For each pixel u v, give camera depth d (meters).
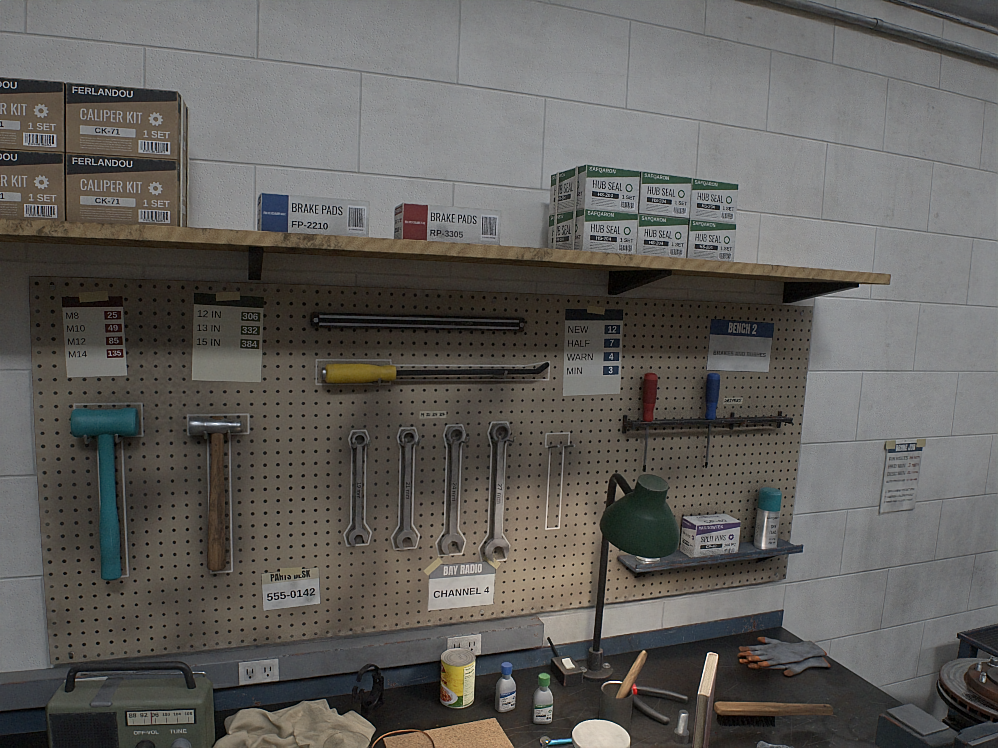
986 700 1.684
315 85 1.384
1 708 1.291
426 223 1.295
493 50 1.495
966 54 1.937
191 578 1.411
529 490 1.641
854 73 1.825
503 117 1.522
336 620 1.526
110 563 1.304
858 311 1.935
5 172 1.051
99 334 1.296
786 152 1.783
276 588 1.472
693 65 1.660
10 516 1.300
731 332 1.773
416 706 1.518
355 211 1.262
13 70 1.205
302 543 1.479
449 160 1.495
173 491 1.378
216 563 1.387
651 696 1.592
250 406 1.407
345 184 1.430
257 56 1.341
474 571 1.621
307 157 1.398
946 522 2.180
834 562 2.032
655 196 1.425
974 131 2.003
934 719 1.307
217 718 1.433
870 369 1.979
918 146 1.934
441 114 1.476
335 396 1.462
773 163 1.774
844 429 1.975
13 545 1.308
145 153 1.108
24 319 1.267
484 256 1.280
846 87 1.822
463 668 1.509
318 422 1.457
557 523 1.678
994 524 2.267
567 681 1.618
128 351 1.317
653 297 1.707
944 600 2.231
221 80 1.325
